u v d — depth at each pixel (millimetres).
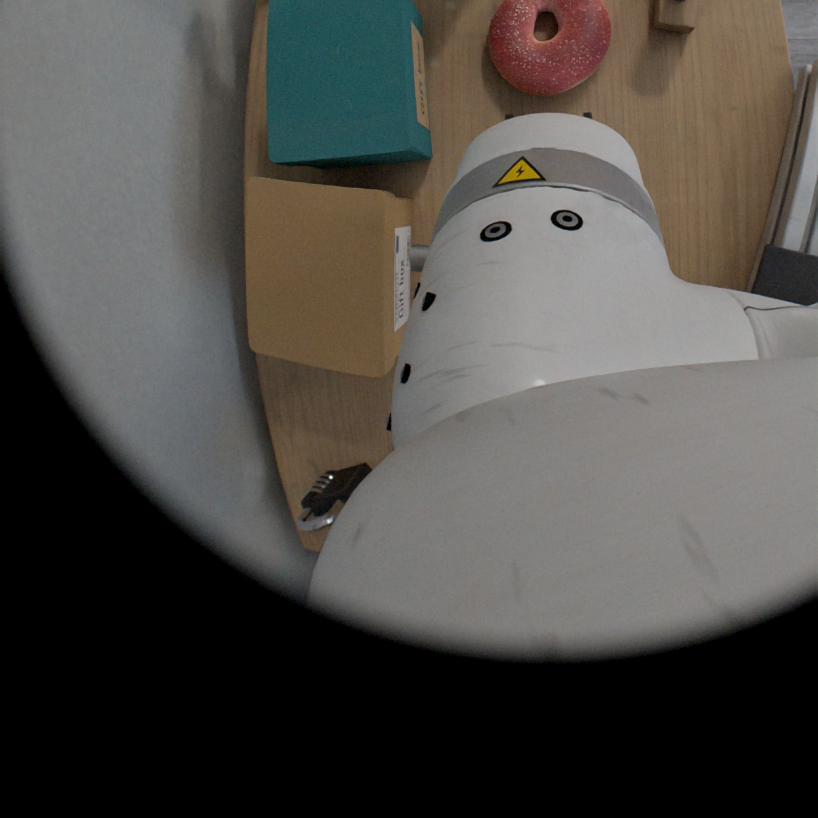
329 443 321
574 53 373
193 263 306
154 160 276
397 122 300
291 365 336
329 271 278
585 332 99
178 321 269
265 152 375
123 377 189
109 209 220
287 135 296
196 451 233
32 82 160
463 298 107
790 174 369
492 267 115
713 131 391
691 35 408
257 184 288
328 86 303
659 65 402
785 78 403
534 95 393
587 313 104
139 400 196
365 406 332
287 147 294
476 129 386
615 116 392
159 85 288
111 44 233
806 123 360
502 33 378
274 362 335
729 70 403
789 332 109
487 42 401
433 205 372
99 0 219
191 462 221
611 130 216
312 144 295
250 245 278
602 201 144
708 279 365
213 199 350
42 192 161
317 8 315
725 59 405
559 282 111
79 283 177
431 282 124
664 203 378
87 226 196
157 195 274
